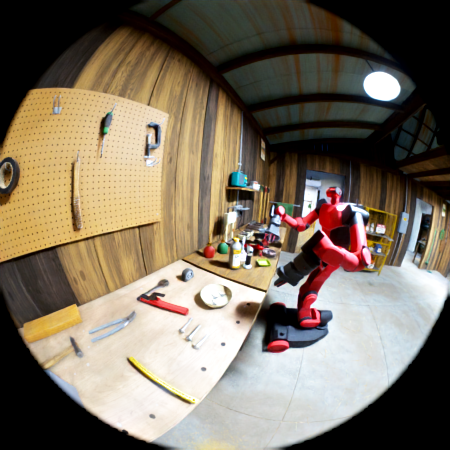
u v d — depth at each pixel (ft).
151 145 1.701
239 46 1.472
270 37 0.978
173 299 1.720
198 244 3.524
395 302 2.046
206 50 1.591
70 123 0.534
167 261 2.620
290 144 8.538
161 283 1.980
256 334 3.386
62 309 0.569
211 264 2.871
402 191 4.152
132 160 1.554
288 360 2.187
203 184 3.293
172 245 2.703
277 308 3.851
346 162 6.572
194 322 1.367
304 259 1.322
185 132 2.393
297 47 1.023
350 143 6.068
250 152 5.818
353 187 6.654
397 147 4.289
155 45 0.748
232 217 3.943
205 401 1.051
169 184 2.380
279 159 9.241
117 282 1.598
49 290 0.492
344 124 4.305
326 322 2.621
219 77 2.479
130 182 1.618
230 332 1.257
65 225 0.825
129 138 1.392
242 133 4.751
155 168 1.953
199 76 2.077
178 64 1.450
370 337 1.511
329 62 1.155
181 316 1.431
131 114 1.255
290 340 2.570
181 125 2.243
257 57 1.681
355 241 1.395
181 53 1.303
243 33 0.964
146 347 0.846
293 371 1.752
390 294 2.789
